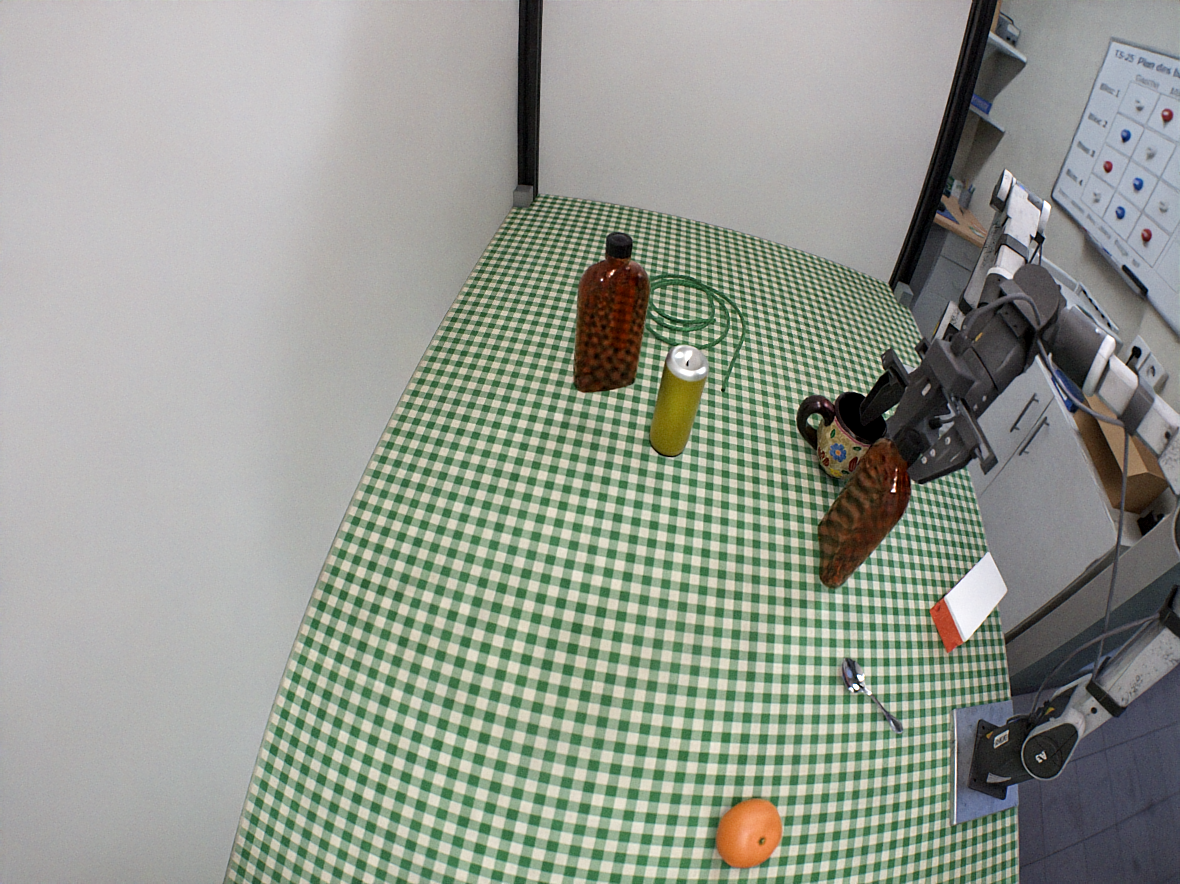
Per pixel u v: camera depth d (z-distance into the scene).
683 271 0.903
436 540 0.546
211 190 0.248
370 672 0.442
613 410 0.679
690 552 0.552
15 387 0.114
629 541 0.559
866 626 0.485
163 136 0.183
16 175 0.088
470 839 0.344
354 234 0.470
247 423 0.352
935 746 0.370
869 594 0.511
